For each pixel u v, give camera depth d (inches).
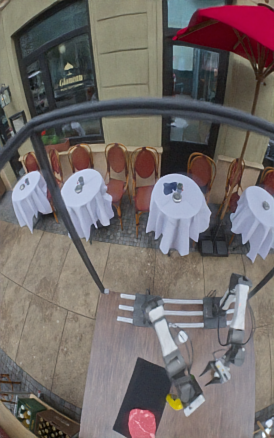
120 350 34.94
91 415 24.11
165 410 25.24
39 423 24.87
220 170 89.01
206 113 11.96
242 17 11.33
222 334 34.71
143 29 50.80
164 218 66.72
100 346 35.42
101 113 13.01
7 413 15.80
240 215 67.62
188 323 38.02
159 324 22.40
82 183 75.29
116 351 34.77
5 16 33.16
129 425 22.75
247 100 60.24
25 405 26.32
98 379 30.18
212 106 11.40
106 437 20.74
